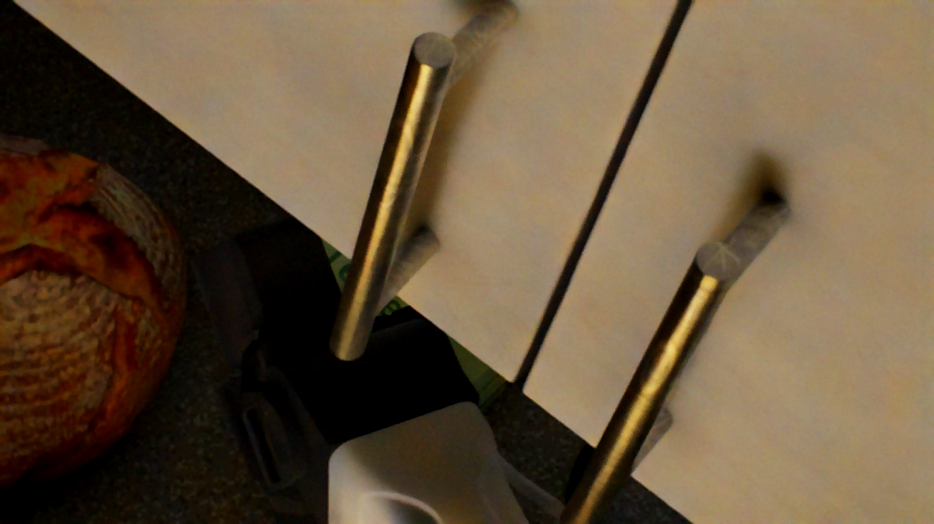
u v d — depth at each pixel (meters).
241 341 1.090
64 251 1.308
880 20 0.608
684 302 0.660
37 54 1.493
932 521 0.737
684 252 0.725
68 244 1.318
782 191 0.677
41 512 1.351
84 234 1.322
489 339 0.829
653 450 0.810
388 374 1.013
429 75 0.665
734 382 0.754
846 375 0.715
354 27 0.755
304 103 0.802
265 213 1.466
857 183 0.655
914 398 0.702
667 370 0.688
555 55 0.700
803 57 0.635
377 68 0.762
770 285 0.709
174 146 1.478
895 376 0.701
